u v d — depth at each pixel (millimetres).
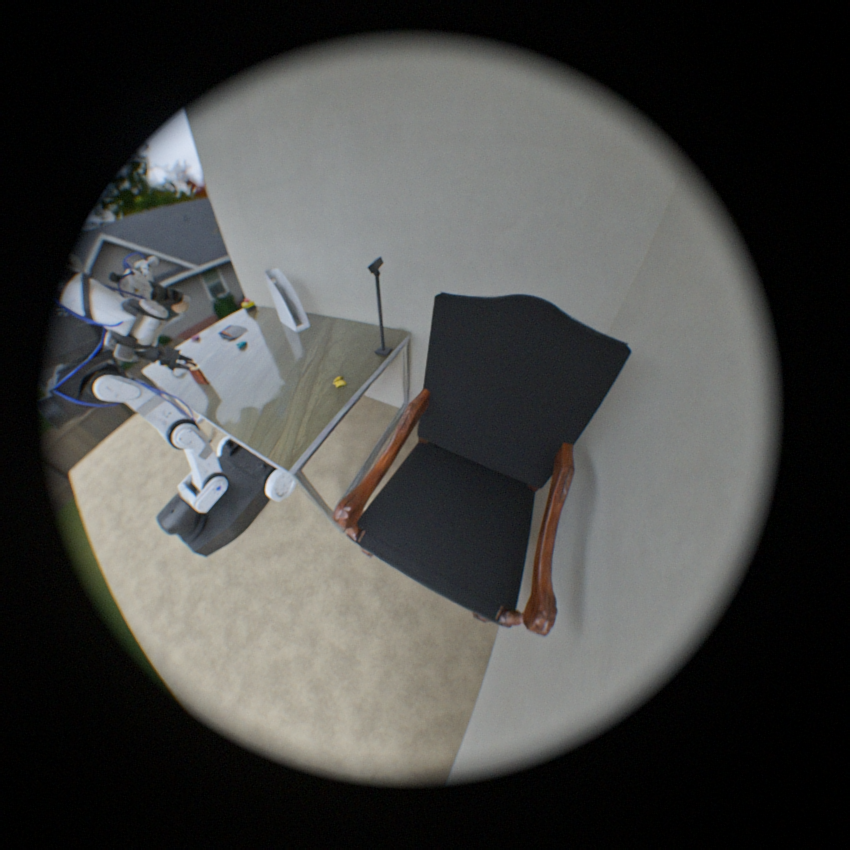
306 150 806
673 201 444
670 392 410
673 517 310
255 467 1189
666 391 424
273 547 1088
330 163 821
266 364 1007
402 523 760
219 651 727
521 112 494
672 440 372
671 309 447
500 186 674
